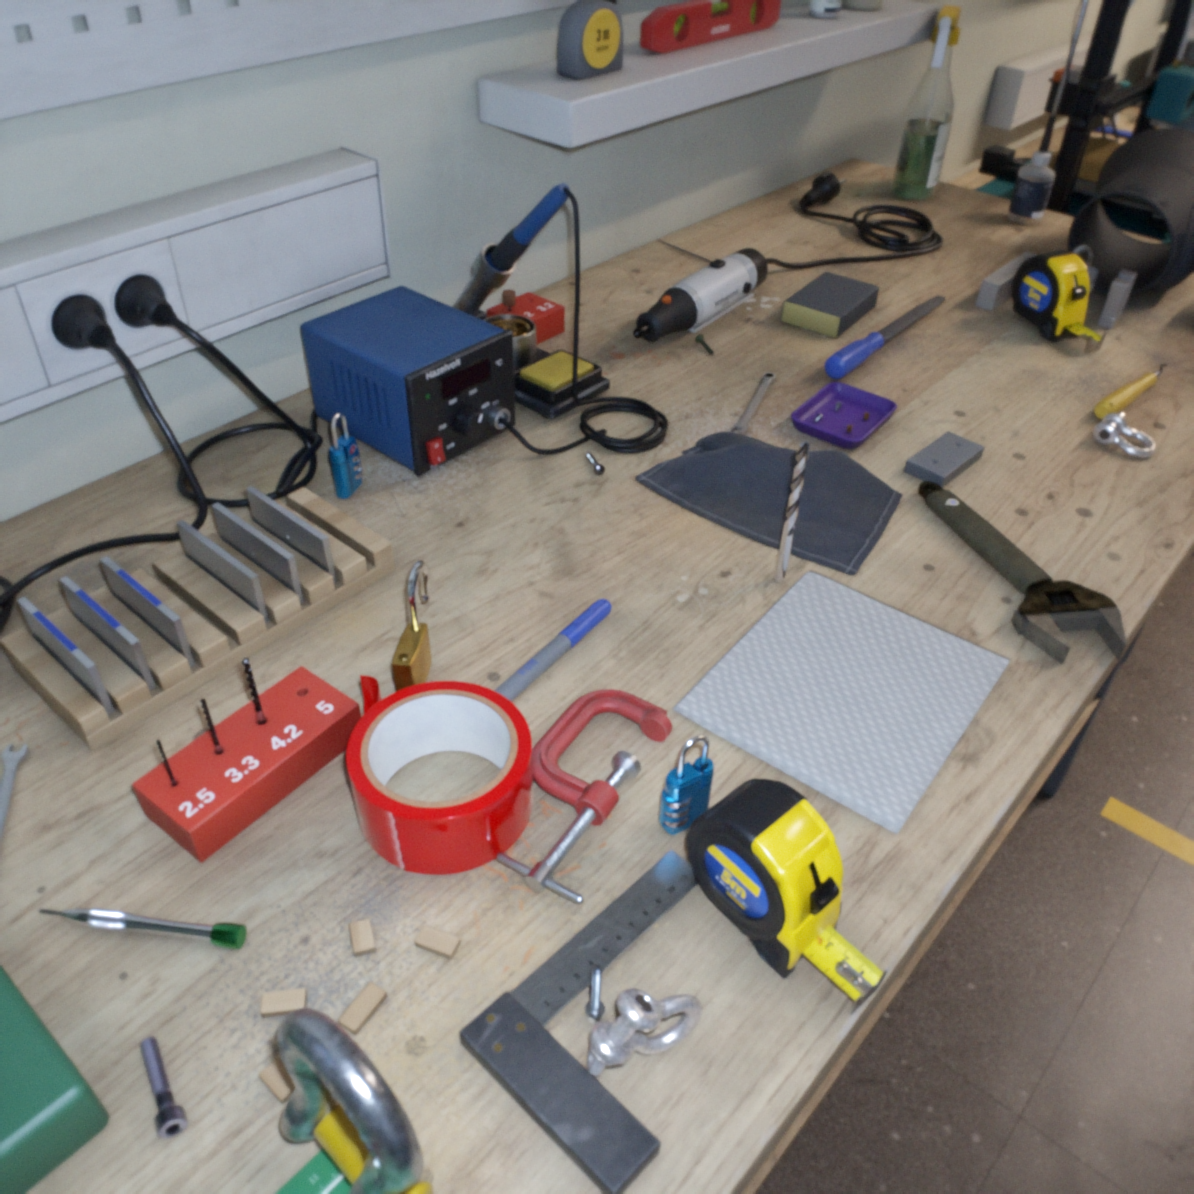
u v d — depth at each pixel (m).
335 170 0.811
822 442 0.893
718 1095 0.459
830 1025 0.486
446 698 0.582
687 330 1.055
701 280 1.031
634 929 0.516
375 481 0.829
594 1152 0.428
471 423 0.819
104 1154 0.431
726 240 1.250
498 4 0.890
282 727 0.585
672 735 0.626
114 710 0.613
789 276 1.171
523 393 0.913
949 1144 1.300
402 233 0.952
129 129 0.721
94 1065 0.461
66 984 0.490
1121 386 0.990
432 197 0.960
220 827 0.546
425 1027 0.480
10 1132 0.404
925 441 0.899
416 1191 0.396
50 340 0.696
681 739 0.624
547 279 1.135
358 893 0.535
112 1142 0.435
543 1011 0.481
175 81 0.709
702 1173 0.434
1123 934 1.541
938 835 0.574
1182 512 0.827
